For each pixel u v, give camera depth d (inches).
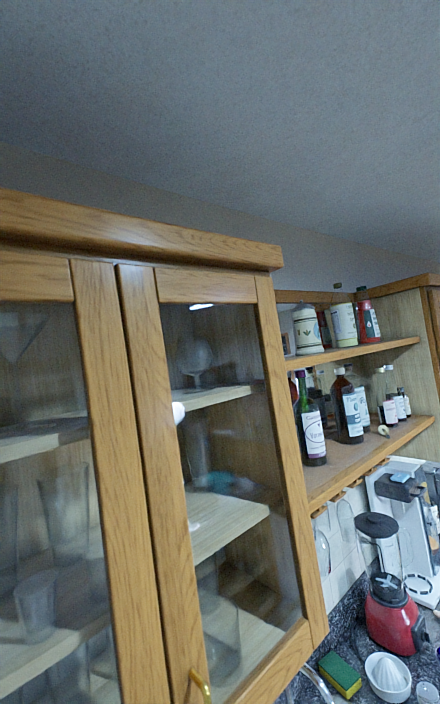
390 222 57.61
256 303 24.57
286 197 41.82
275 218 47.70
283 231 49.66
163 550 16.98
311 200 43.84
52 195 27.99
